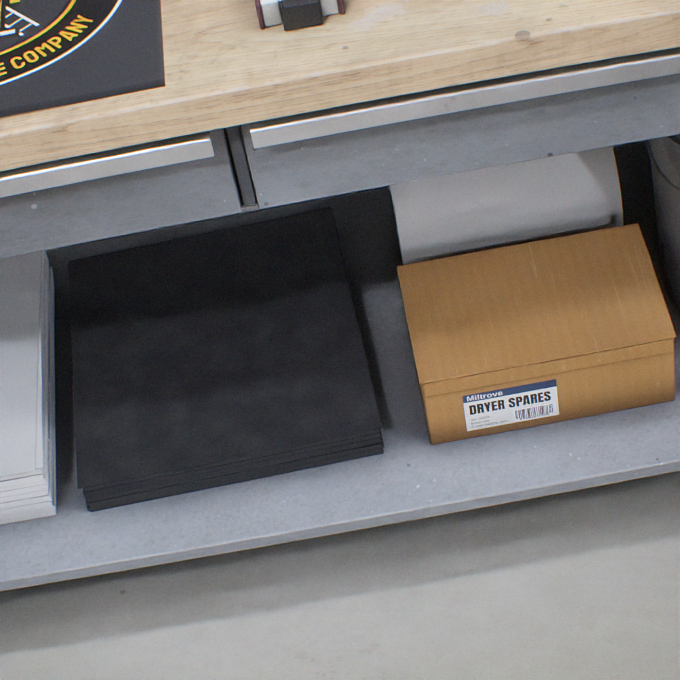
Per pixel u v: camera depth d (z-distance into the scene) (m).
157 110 1.647
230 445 2.253
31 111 1.662
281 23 1.695
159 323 2.418
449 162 1.761
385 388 2.341
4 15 1.777
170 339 2.394
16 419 2.275
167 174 1.735
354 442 2.249
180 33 1.711
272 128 1.677
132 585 2.440
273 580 2.413
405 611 2.349
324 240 2.482
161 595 2.421
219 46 1.687
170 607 2.406
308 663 2.314
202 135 1.682
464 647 2.297
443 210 2.358
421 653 2.301
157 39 1.709
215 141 1.715
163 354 2.377
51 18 1.760
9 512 2.258
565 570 2.357
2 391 2.313
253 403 2.295
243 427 2.270
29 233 1.765
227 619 2.380
